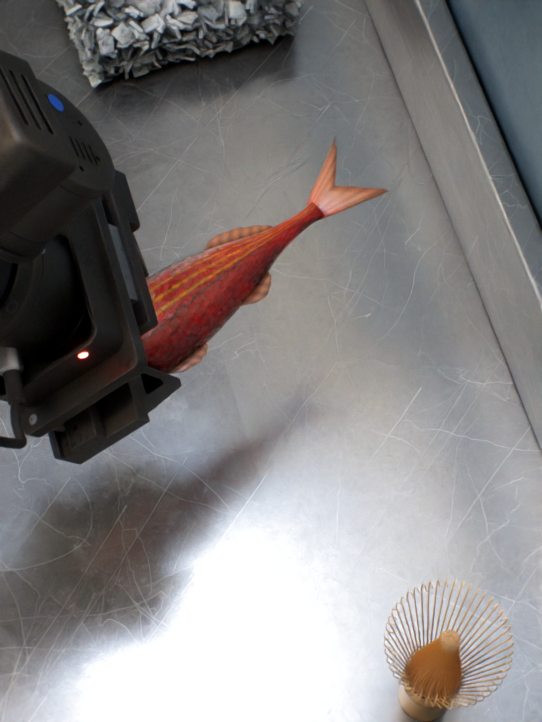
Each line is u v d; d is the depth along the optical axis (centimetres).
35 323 68.5
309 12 103.7
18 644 85.2
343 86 101.3
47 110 61.3
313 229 96.8
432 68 93.1
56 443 72.9
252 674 84.9
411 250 96.3
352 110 100.6
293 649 85.6
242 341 93.4
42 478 89.3
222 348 93.1
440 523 88.9
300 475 89.9
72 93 100.4
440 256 96.2
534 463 90.6
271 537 88.2
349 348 93.4
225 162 98.6
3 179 59.3
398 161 99.0
